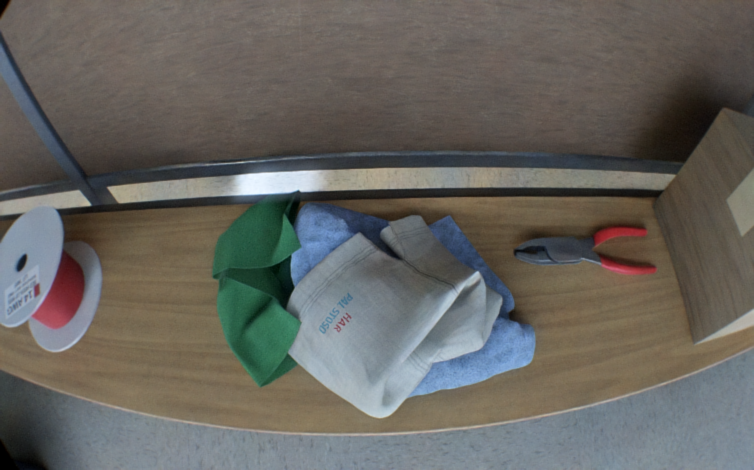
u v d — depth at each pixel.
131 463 0.403
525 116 0.498
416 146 0.546
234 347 0.353
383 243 0.424
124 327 0.364
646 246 0.429
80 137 0.458
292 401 0.337
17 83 0.326
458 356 0.330
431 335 0.331
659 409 0.454
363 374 0.304
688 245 0.381
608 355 0.357
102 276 0.395
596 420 0.458
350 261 0.376
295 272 0.375
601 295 0.395
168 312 0.377
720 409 0.434
